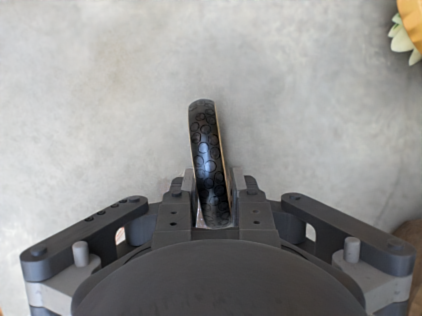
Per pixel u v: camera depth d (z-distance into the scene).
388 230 0.253
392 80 0.238
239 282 0.059
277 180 0.251
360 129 0.244
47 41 0.243
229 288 0.057
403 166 0.246
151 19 0.238
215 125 0.181
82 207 0.259
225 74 0.242
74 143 0.252
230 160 0.250
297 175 0.250
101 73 0.244
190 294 0.057
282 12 0.235
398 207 0.251
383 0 0.231
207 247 0.070
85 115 0.249
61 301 0.111
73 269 0.121
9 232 0.264
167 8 0.237
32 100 0.249
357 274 0.115
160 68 0.243
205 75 0.242
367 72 0.238
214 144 0.176
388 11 0.232
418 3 0.188
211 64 0.241
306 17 0.235
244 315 0.052
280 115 0.244
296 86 0.241
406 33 0.214
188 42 0.239
